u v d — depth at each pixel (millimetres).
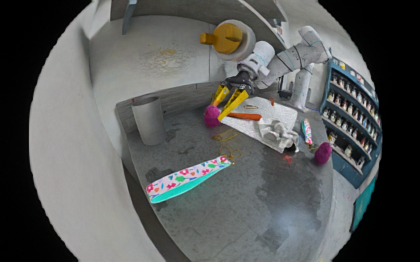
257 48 300
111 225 80
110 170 204
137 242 106
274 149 276
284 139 297
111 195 142
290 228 103
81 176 75
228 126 379
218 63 486
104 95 241
